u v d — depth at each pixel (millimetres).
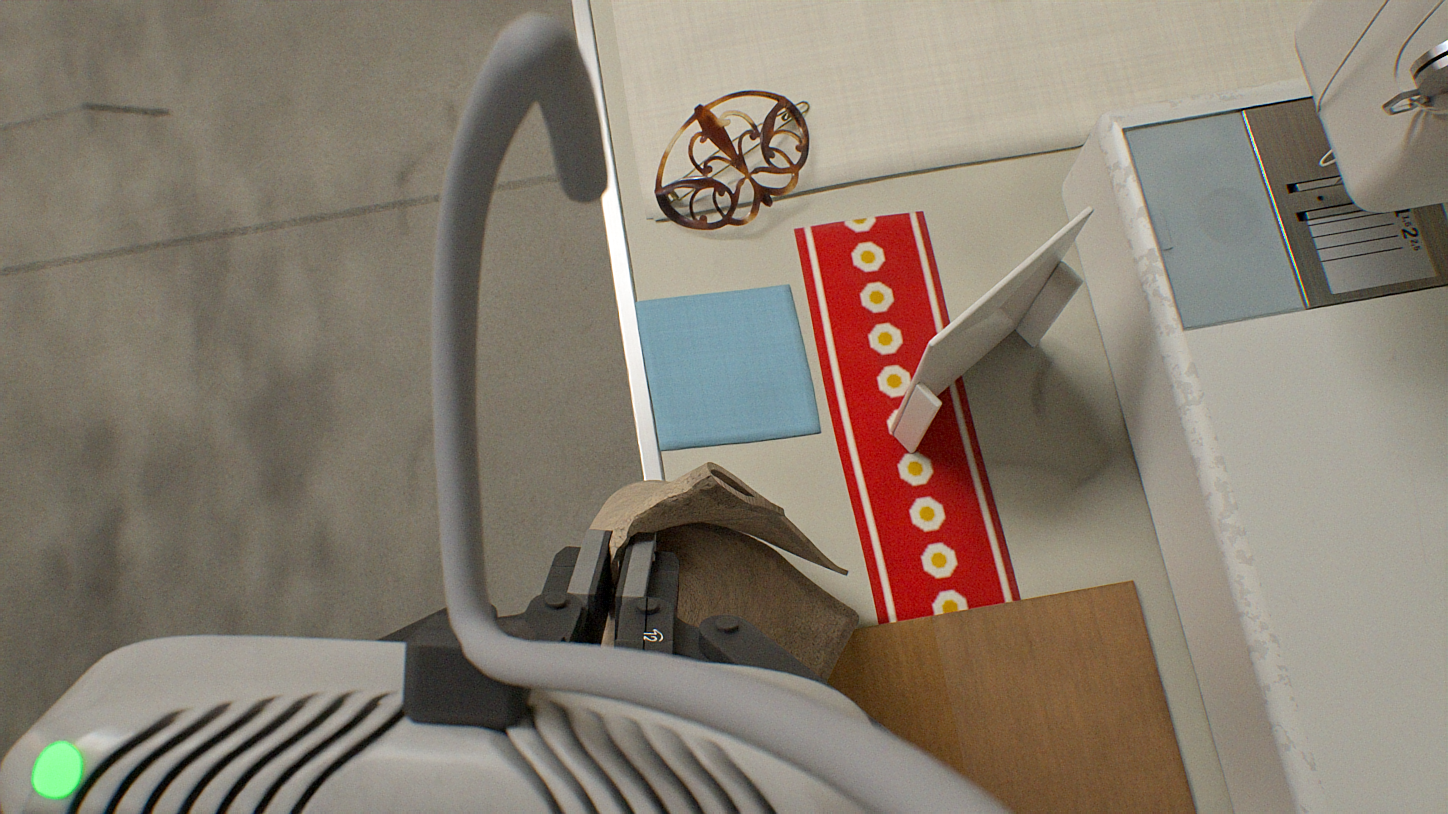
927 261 512
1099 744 450
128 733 110
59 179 1377
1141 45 537
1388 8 321
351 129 1381
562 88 73
